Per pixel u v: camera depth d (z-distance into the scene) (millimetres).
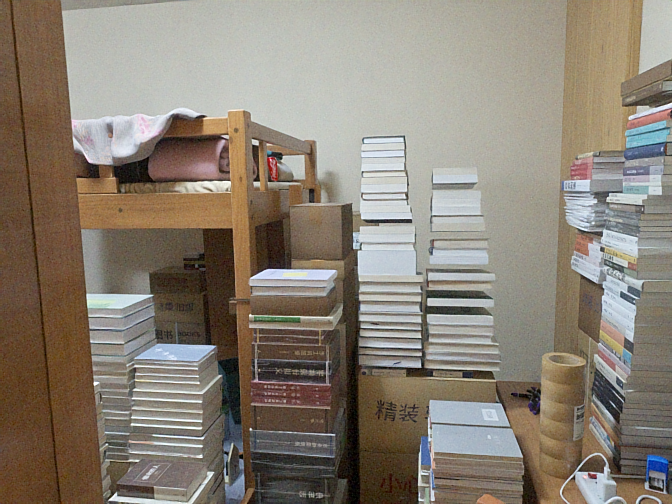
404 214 1636
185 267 3147
